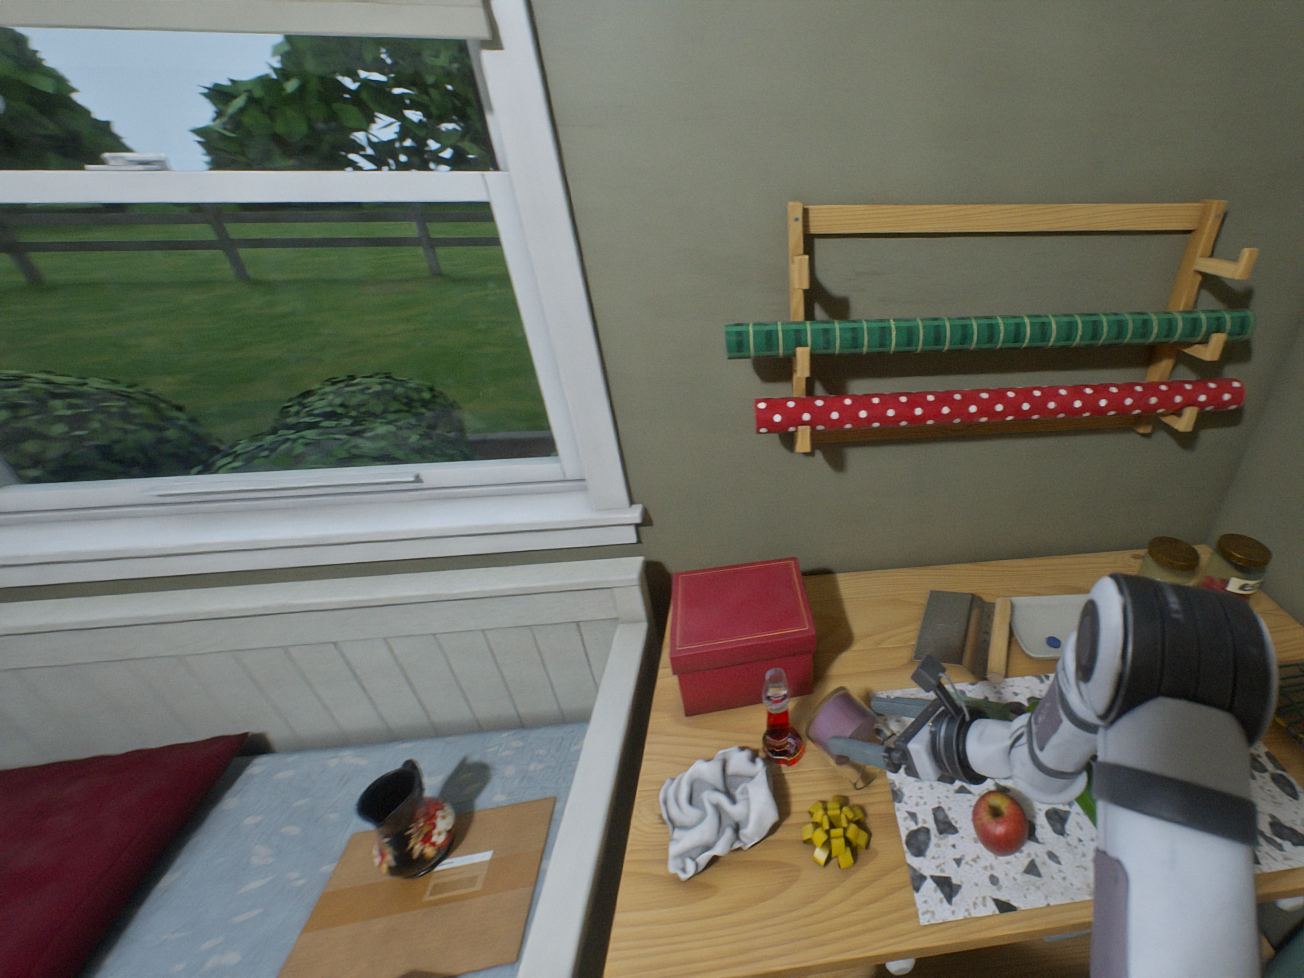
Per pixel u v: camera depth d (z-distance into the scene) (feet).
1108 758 0.776
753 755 2.262
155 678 2.843
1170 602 0.780
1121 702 0.757
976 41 2.131
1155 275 2.692
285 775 2.981
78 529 2.746
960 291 2.612
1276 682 0.713
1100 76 2.242
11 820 2.405
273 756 3.084
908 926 1.800
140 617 2.583
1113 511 3.421
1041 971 3.035
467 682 3.126
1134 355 2.897
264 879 2.550
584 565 2.898
